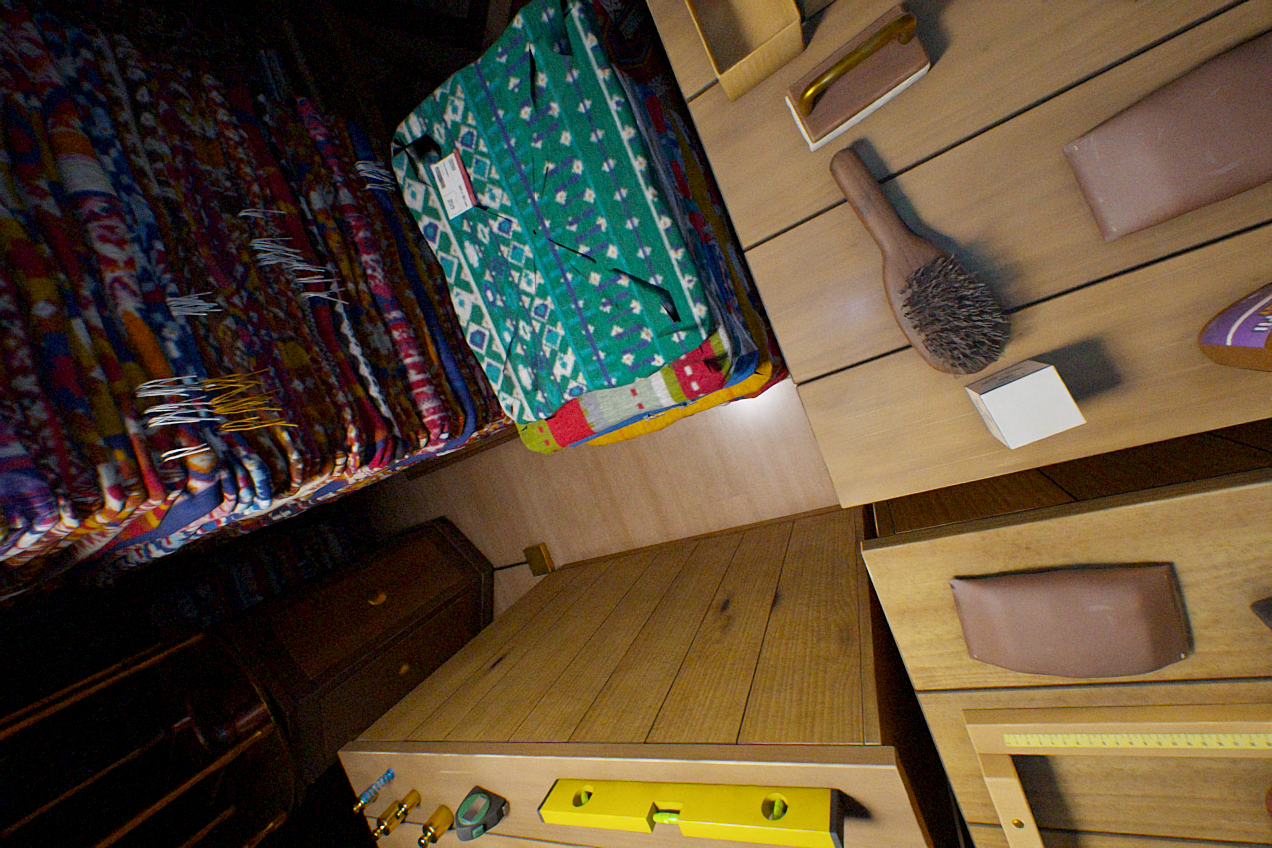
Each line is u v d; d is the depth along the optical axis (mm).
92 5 1078
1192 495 389
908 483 492
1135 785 445
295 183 727
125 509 485
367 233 768
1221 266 368
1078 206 395
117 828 898
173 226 581
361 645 1395
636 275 596
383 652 1442
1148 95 366
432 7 1518
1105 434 418
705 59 490
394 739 953
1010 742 462
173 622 1277
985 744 472
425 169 674
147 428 492
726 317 660
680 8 490
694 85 500
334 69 1193
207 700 1265
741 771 579
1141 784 443
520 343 683
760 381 749
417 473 1880
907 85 417
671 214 585
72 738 1679
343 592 1480
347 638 1387
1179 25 353
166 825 3345
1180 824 437
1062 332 416
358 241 760
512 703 915
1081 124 385
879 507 600
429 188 679
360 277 747
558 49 569
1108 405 413
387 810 913
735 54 475
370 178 820
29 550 495
